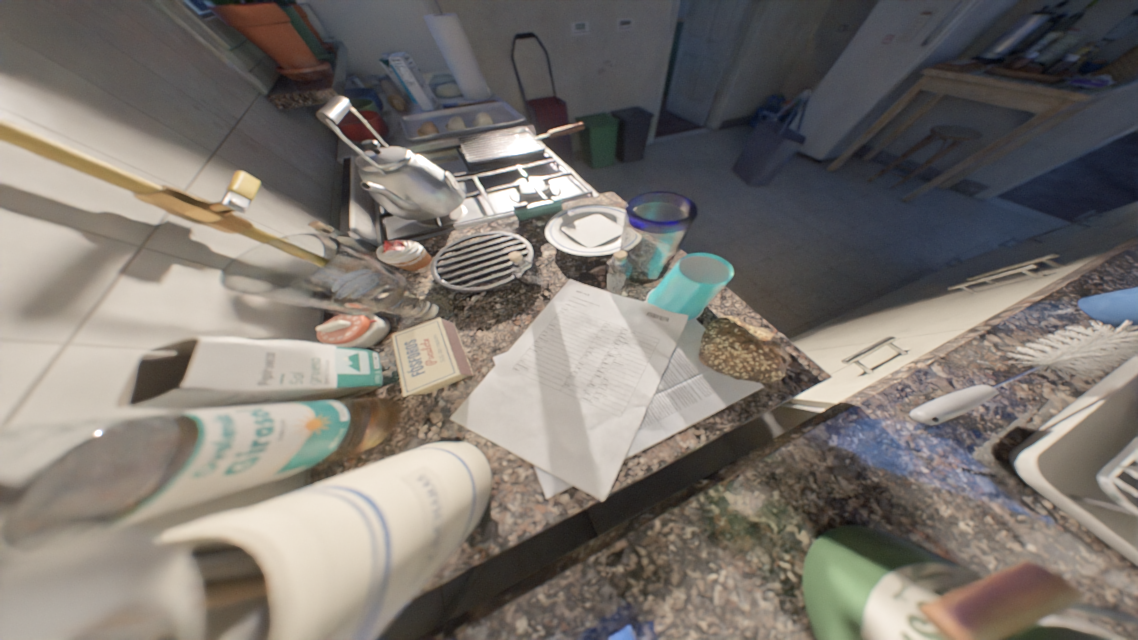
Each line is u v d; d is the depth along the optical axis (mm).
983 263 938
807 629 180
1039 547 202
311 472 229
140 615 93
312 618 87
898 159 1786
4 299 149
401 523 132
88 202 202
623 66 1770
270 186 381
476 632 183
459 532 171
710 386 266
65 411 146
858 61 1639
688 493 235
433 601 262
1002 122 1587
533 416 252
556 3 1364
